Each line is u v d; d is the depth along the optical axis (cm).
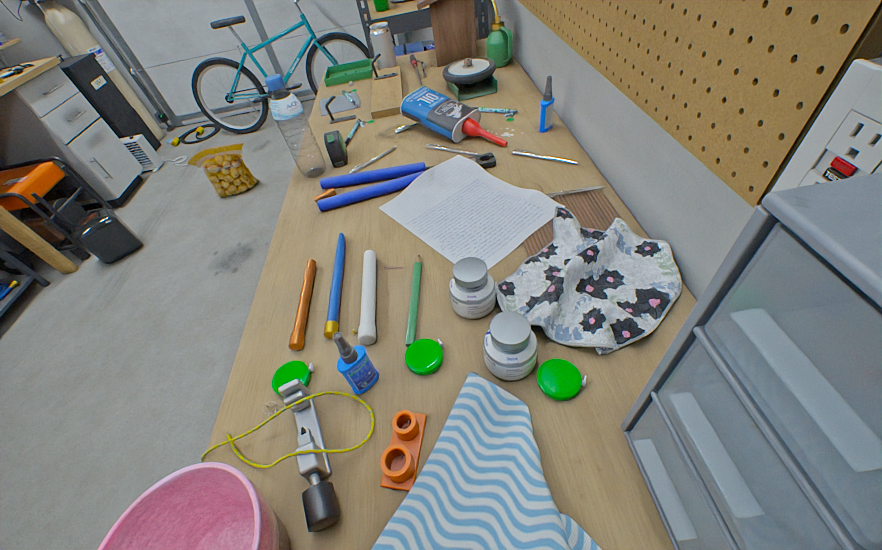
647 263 51.8
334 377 48.6
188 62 334.9
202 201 267.5
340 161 84.4
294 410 44.4
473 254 59.7
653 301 47.4
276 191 261.0
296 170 87.6
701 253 46.0
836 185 16.6
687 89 39.9
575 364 44.7
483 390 41.6
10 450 154.1
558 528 32.6
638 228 58.1
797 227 15.8
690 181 45.7
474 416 41.1
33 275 220.2
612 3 51.4
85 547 124.6
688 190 46.4
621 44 51.0
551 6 73.0
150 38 319.1
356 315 55.1
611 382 42.6
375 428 43.2
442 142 85.8
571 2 64.4
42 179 221.9
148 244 241.0
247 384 50.0
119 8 302.3
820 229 15.1
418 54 130.2
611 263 52.8
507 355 41.5
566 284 48.3
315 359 51.0
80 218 242.1
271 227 232.6
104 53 309.9
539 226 61.0
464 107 83.9
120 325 194.2
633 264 52.4
